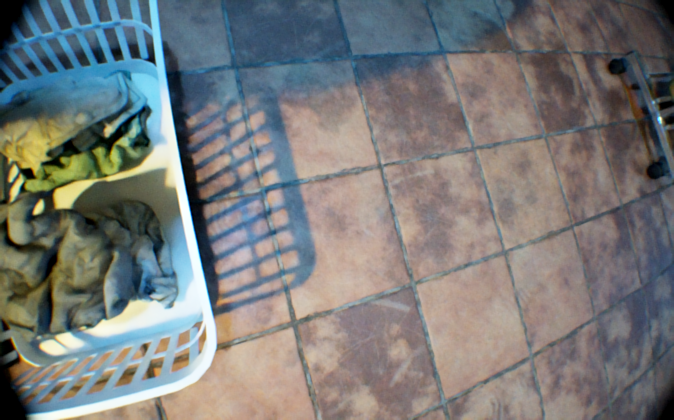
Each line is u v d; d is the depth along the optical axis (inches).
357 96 27.76
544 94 34.84
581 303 31.44
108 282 14.66
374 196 26.67
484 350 27.25
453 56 31.73
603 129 37.19
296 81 26.38
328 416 22.71
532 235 30.82
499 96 32.65
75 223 13.96
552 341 29.65
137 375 13.84
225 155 23.75
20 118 14.73
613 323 32.51
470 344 26.95
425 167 28.54
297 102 26.10
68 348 18.58
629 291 34.07
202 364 12.80
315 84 26.83
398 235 26.80
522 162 32.02
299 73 26.58
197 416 20.27
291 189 24.75
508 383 27.40
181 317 21.00
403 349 25.19
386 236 26.37
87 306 14.98
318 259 24.46
